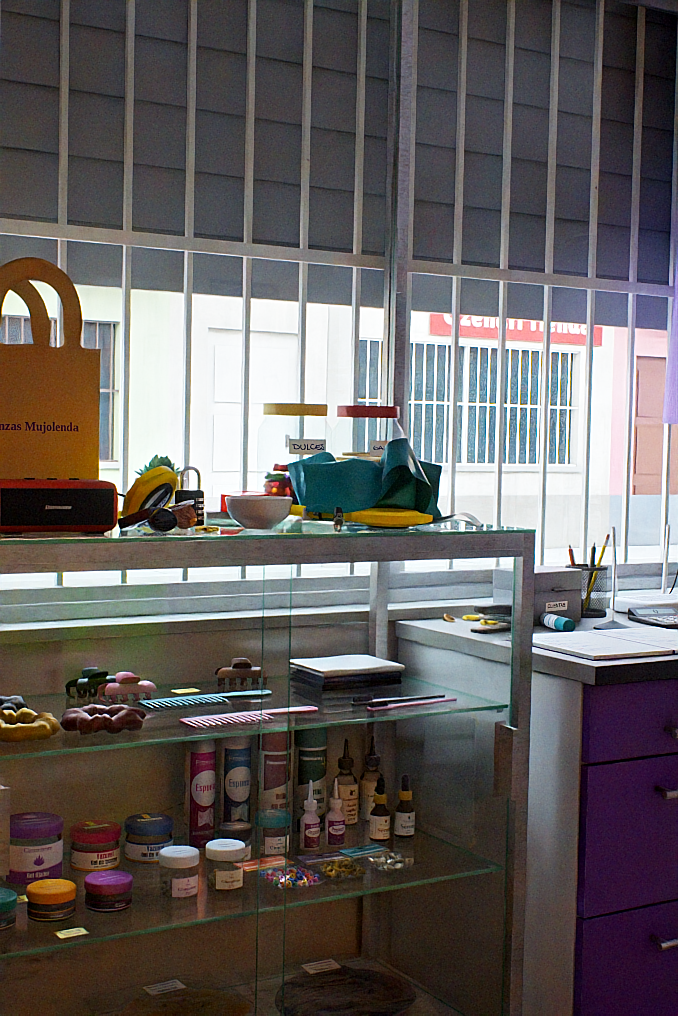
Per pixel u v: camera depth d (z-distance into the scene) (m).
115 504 1.878
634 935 2.219
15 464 2.008
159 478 2.022
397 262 2.632
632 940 2.218
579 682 2.162
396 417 2.391
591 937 2.172
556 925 2.214
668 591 2.986
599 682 2.123
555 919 2.216
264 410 2.327
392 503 2.172
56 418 2.042
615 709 2.172
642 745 2.206
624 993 2.215
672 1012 2.273
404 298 2.669
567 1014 2.193
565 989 2.197
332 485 2.163
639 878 2.218
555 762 2.213
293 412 2.292
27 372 2.009
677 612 2.681
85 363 2.064
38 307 2.140
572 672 2.164
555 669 2.198
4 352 1.989
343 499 2.145
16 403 2.002
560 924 2.206
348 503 2.136
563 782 2.197
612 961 2.198
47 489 1.834
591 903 2.168
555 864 2.215
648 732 2.211
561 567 2.666
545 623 2.535
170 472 2.042
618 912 2.204
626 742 2.188
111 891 1.974
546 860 2.234
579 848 2.169
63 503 1.844
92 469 2.080
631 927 2.215
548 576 2.571
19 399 2.004
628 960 2.216
